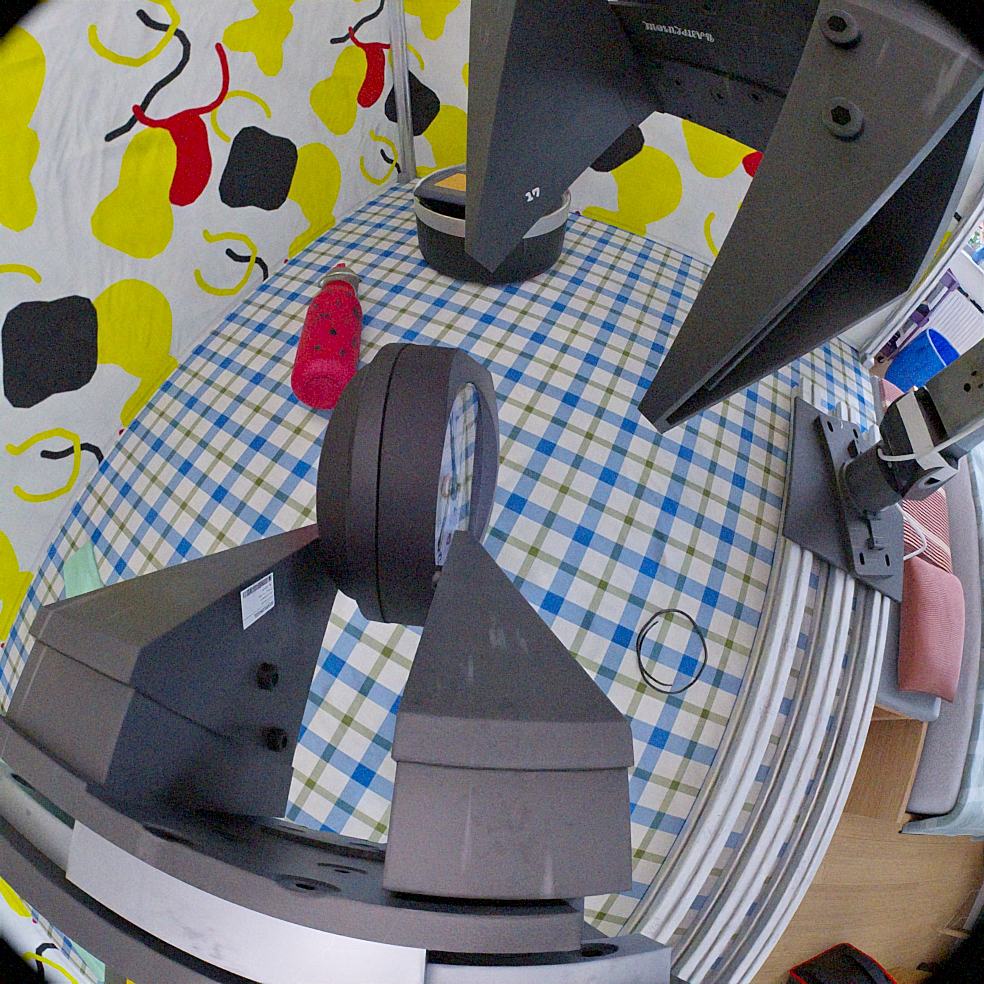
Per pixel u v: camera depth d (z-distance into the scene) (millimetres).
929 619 578
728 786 236
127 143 219
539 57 70
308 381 352
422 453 90
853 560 299
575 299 492
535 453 392
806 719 254
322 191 510
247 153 360
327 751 274
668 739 281
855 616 315
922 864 571
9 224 153
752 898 185
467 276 477
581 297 494
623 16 63
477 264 457
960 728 477
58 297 245
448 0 326
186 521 353
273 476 376
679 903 193
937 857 557
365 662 307
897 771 597
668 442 401
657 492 377
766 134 71
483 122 86
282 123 371
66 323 268
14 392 235
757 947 157
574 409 415
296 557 89
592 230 574
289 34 274
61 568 319
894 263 53
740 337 59
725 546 354
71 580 307
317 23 289
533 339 457
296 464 382
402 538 91
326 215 548
